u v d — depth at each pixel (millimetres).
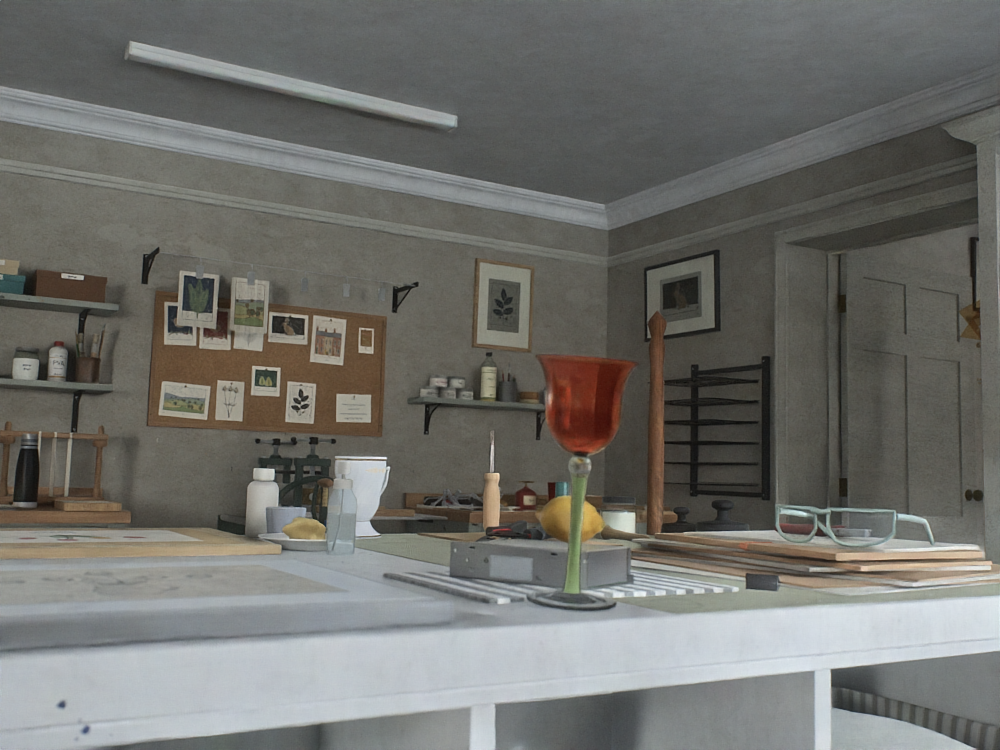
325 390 4275
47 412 3729
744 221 4239
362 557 1263
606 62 3278
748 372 4184
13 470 3657
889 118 3599
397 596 727
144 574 818
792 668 871
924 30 2981
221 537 1365
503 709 1057
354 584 794
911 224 3685
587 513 1019
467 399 4488
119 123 3888
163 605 647
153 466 3906
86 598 666
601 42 3127
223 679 624
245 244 4157
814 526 1164
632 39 3100
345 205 4398
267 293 3963
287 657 645
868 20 2927
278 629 655
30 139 3768
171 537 1341
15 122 3742
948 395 4445
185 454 3972
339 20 3026
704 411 4399
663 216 4748
